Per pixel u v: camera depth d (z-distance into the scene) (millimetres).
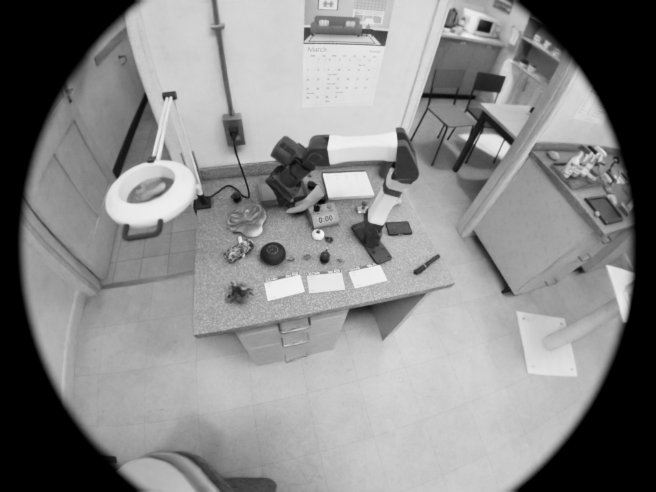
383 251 1018
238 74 875
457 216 2400
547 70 2704
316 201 1043
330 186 1198
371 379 1551
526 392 1547
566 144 1548
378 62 950
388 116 1157
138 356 1491
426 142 3066
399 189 786
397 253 1034
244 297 838
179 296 1740
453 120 2531
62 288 1445
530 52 2848
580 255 1500
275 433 1347
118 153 2380
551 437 1373
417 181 2633
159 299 1713
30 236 1115
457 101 3852
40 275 1256
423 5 809
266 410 1409
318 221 1051
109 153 2210
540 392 1548
